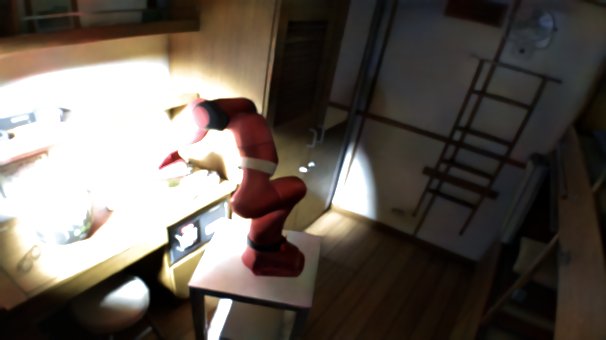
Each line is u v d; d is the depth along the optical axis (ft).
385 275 7.267
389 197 8.113
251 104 3.630
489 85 5.921
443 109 6.565
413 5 5.953
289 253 3.964
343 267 7.345
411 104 6.856
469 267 7.751
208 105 3.230
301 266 4.109
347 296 6.641
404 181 7.720
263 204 3.333
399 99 6.939
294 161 5.999
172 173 4.168
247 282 3.816
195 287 3.675
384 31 6.456
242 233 4.537
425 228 7.971
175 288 5.423
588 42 4.750
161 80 5.223
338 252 7.747
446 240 7.814
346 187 8.634
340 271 7.230
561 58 5.088
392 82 6.852
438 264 7.745
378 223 8.589
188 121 3.632
